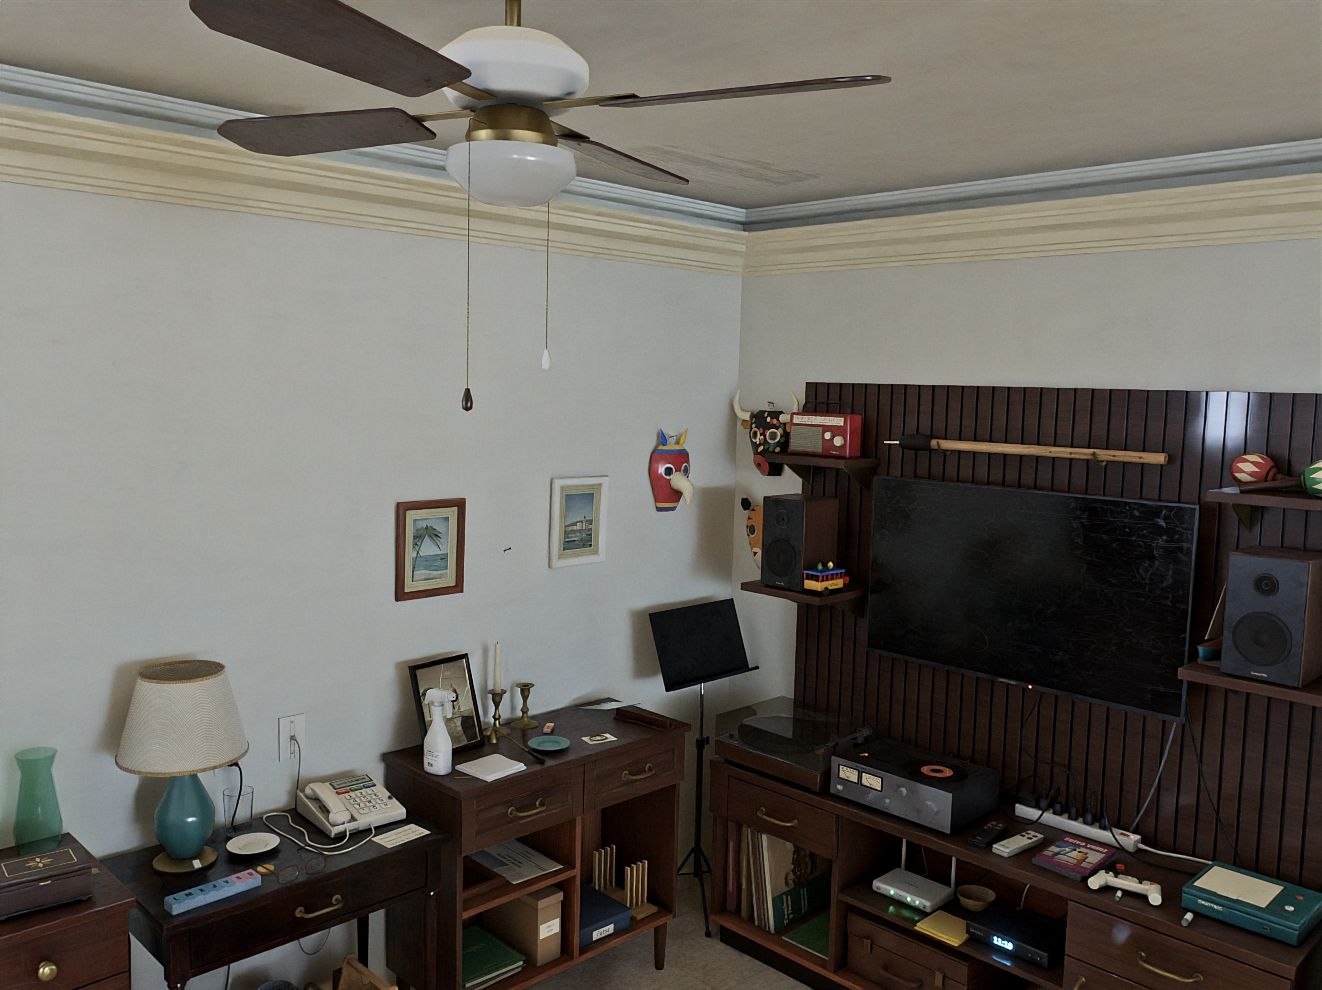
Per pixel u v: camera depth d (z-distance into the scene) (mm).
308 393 2803
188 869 2455
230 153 2470
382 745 3049
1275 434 2694
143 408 2521
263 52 2080
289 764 2856
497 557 3273
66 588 2439
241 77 2261
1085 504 2936
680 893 3960
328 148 1747
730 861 3604
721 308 3873
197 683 2404
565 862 3143
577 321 3412
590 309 3445
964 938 2970
